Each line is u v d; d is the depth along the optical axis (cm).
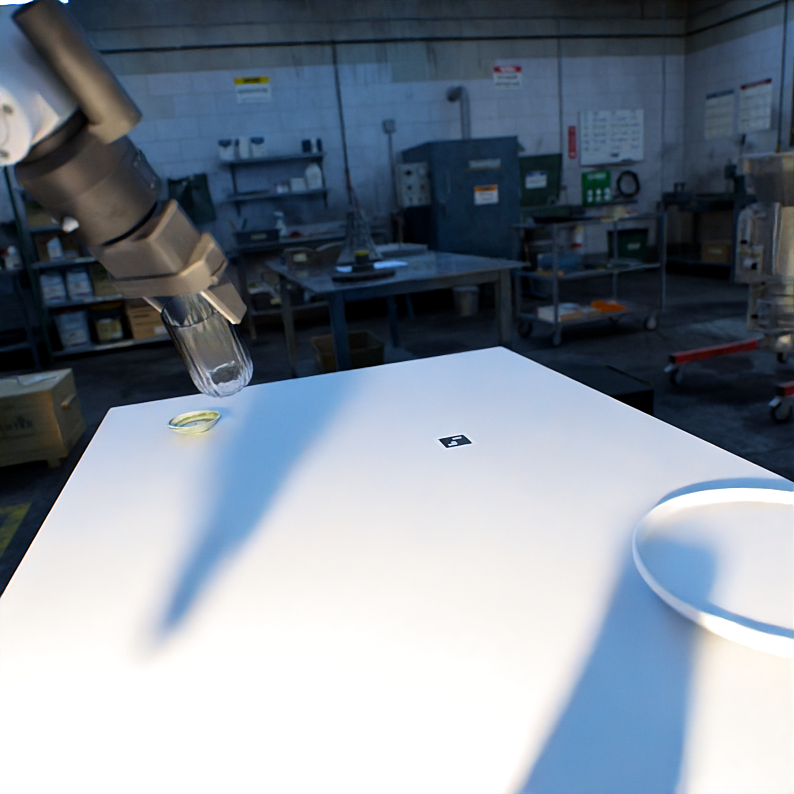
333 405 119.6
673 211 797.8
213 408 125.2
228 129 623.1
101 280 593.8
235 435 108.5
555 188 727.0
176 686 50.7
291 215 662.7
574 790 38.5
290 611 59.1
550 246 691.9
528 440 93.9
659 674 47.0
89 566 70.3
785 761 38.7
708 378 361.8
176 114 605.9
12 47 40.7
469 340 514.1
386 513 76.1
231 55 606.3
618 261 499.6
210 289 56.8
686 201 705.0
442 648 52.3
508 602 57.3
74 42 41.1
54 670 53.7
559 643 51.4
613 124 740.7
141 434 113.8
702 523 63.2
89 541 76.1
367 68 646.0
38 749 45.3
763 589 52.2
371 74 648.7
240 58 609.2
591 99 726.0
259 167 641.0
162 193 620.9
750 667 46.6
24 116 39.7
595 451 87.7
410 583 61.7
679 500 66.5
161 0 576.7
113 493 89.4
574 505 73.5
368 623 56.3
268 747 44.0
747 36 658.5
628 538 65.6
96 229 48.9
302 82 631.5
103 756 44.3
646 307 490.9
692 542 60.1
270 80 622.4
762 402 316.5
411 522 73.4
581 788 38.6
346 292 231.9
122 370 531.2
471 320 594.6
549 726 43.4
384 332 578.7
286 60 621.8
